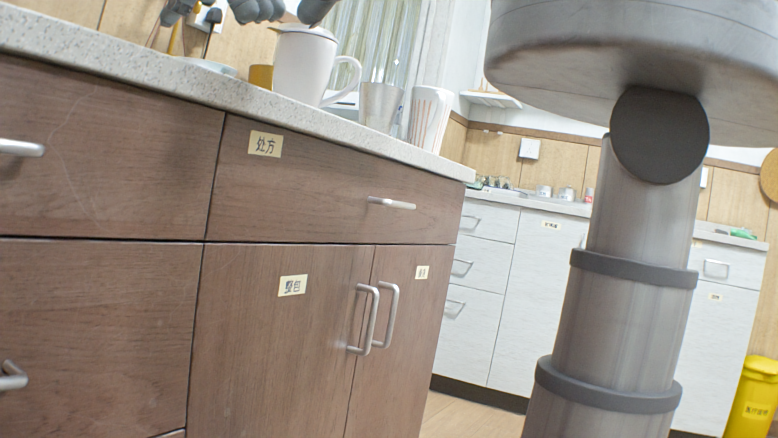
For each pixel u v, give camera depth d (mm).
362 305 902
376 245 912
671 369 482
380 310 964
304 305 751
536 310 2237
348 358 889
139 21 1038
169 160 501
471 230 2357
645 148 461
